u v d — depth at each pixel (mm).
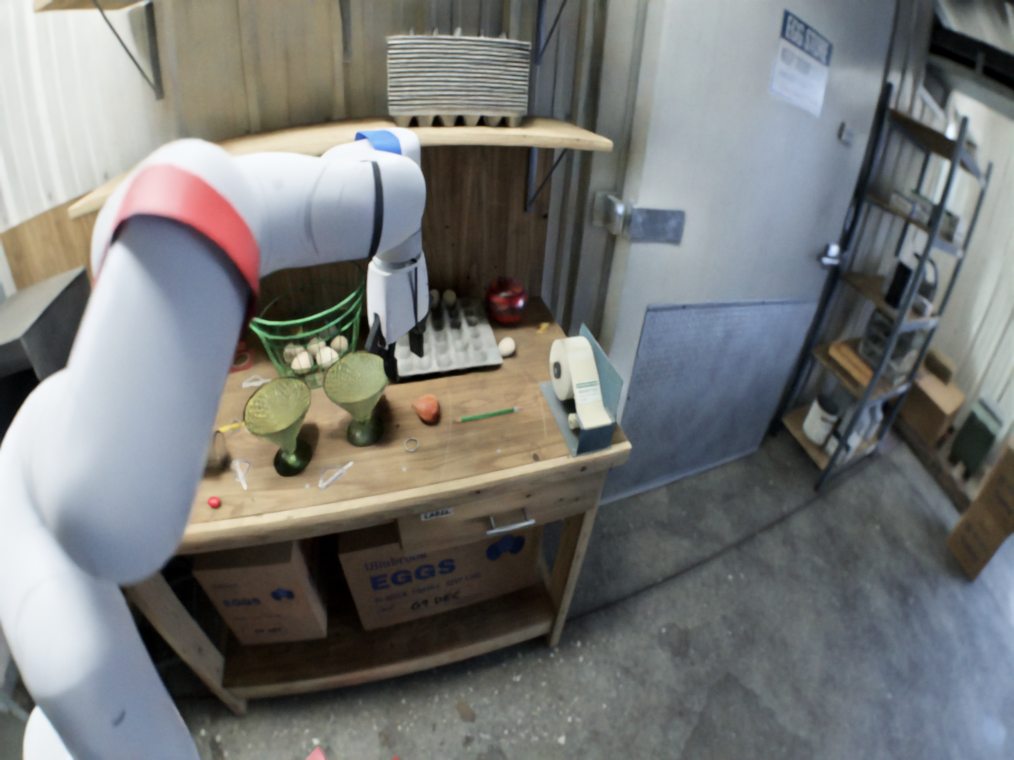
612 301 1287
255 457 719
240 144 661
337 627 1143
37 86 476
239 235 177
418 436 800
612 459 819
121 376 125
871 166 1361
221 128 767
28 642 107
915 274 1229
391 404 861
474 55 652
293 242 297
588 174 1110
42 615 117
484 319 1096
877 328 1810
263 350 971
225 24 657
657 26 855
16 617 105
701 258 1254
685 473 1920
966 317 2145
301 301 1028
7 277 629
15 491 124
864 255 1777
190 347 158
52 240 652
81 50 513
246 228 187
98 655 139
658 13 840
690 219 1162
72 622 131
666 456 1775
